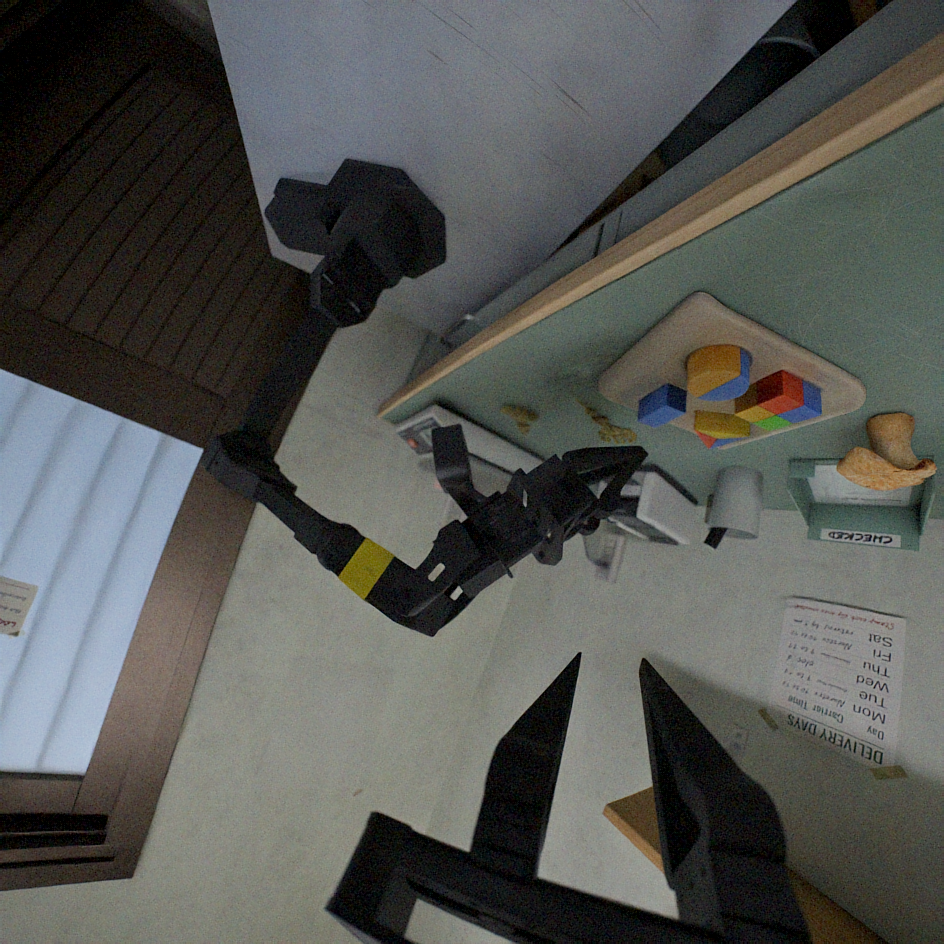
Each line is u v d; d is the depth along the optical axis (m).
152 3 0.574
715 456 0.428
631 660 0.655
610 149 0.276
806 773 0.359
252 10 0.230
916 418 0.218
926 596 0.331
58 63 0.509
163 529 0.665
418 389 0.582
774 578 0.494
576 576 0.884
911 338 0.165
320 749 0.762
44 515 0.544
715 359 0.224
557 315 0.291
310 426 0.784
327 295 0.407
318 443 0.794
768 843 0.061
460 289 0.568
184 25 0.609
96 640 0.583
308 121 0.325
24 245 0.513
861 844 0.292
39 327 0.526
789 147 0.124
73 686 0.555
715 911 0.056
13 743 0.494
